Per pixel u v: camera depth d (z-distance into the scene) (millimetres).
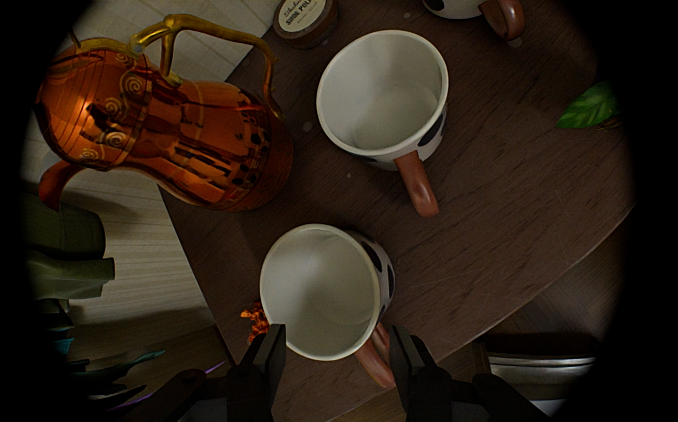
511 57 204
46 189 170
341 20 281
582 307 724
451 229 212
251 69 331
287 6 285
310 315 225
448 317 204
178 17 139
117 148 144
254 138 210
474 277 200
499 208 198
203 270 326
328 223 259
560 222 178
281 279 218
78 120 123
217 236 322
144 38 136
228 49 324
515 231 191
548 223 182
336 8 268
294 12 279
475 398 83
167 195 376
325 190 265
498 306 190
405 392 101
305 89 290
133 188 400
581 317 721
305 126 284
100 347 755
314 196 270
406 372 101
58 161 172
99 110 127
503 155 201
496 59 209
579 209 173
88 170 328
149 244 529
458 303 203
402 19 250
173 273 677
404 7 251
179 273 696
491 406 75
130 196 408
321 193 266
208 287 319
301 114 288
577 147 177
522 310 805
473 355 745
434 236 217
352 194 252
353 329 209
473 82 216
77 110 121
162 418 68
